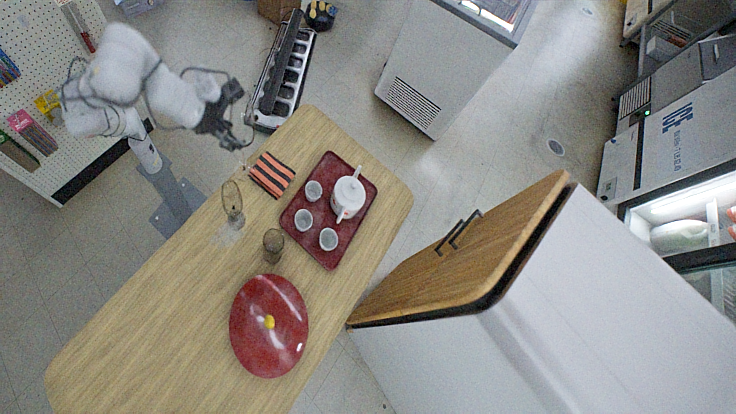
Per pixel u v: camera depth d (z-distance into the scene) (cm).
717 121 134.7
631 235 59.4
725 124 130.1
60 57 128.4
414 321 80.9
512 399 55.8
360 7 289.3
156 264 89.8
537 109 229.2
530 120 222.8
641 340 49.2
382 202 102.3
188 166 192.9
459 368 68.9
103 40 37.0
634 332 49.8
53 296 150.9
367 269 90.8
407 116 208.6
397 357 101.7
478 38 144.0
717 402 44.5
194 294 86.0
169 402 72.7
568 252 57.3
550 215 64.8
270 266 90.7
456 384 73.1
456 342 65.7
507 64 255.8
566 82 247.5
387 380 122.2
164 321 82.1
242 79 233.2
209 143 202.2
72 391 72.8
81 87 46.1
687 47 189.8
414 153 203.1
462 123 218.4
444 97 178.0
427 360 82.3
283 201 101.5
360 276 89.8
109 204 178.1
